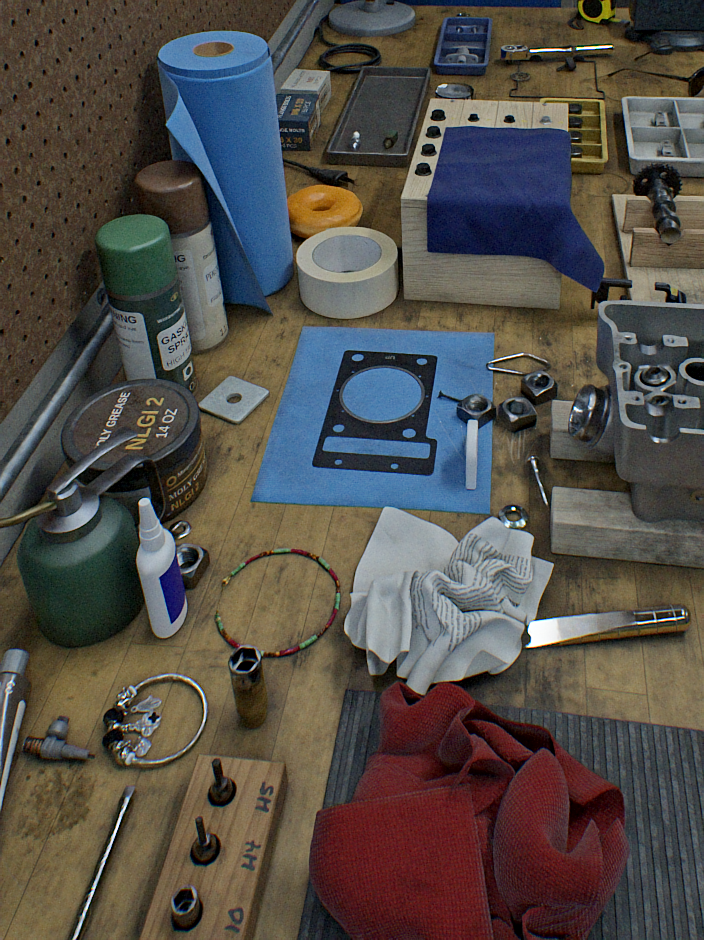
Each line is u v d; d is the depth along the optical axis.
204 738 0.670
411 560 0.781
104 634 0.731
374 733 0.665
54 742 0.661
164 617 0.721
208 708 0.687
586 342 1.019
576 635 0.717
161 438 0.810
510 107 1.206
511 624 0.695
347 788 0.635
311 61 1.710
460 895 0.548
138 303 0.871
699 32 1.708
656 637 0.725
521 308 1.072
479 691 0.692
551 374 0.976
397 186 1.317
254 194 1.027
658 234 1.096
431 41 1.781
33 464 0.861
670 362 0.796
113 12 0.925
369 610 0.692
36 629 0.745
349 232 1.122
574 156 1.334
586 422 0.775
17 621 0.752
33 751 0.660
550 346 1.014
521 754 0.612
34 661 0.723
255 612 0.750
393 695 0.647
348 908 0.553
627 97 1.475
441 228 1.027
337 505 0.836
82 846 0.617
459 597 0.696
